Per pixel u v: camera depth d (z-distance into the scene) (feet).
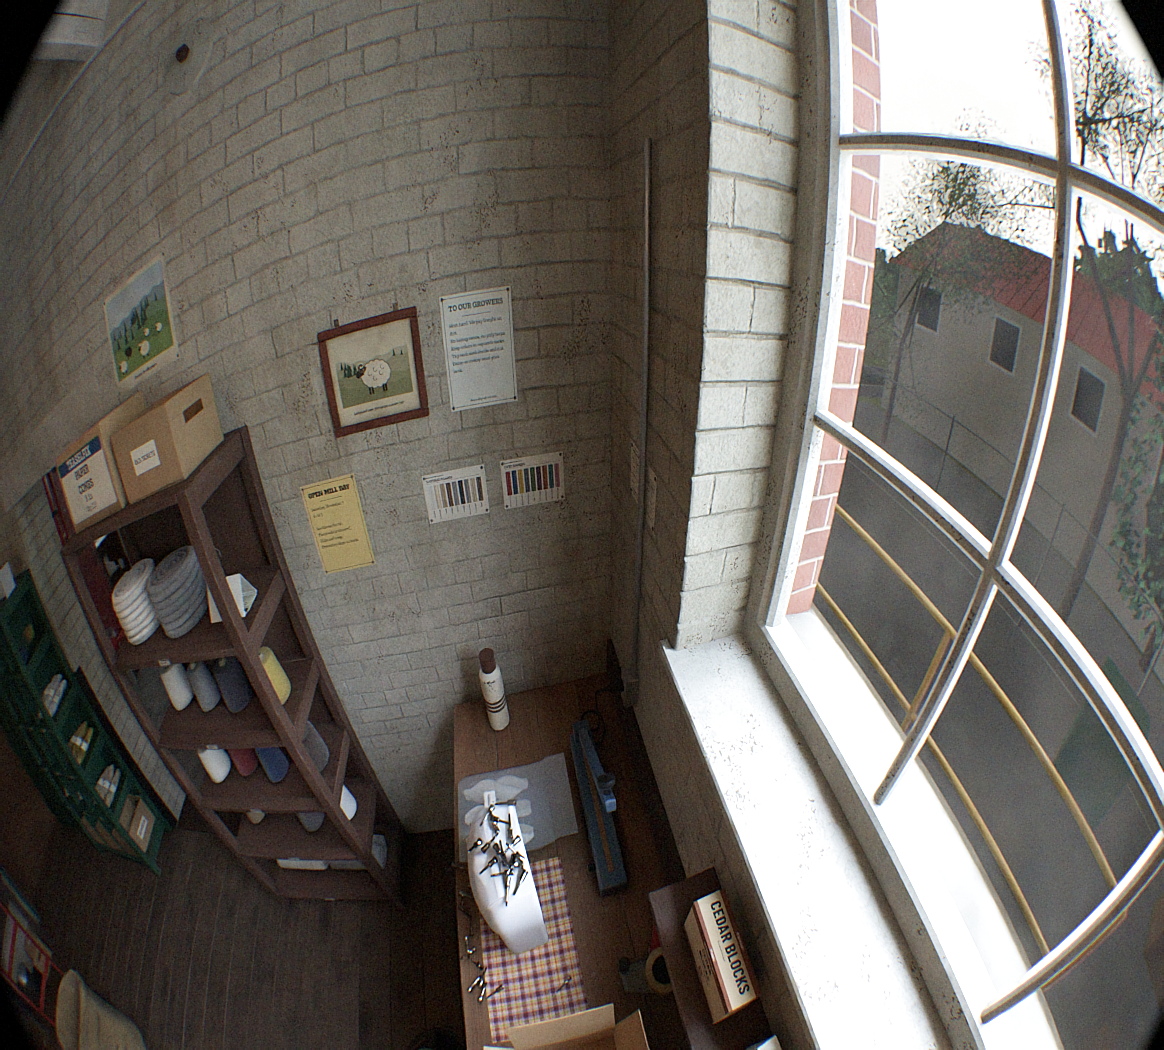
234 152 2.119
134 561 3.130
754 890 1.940
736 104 1.628
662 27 1.808
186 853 5.209
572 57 2.704
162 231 2.054
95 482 1.958
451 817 6.798
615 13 2.399
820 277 1.938
